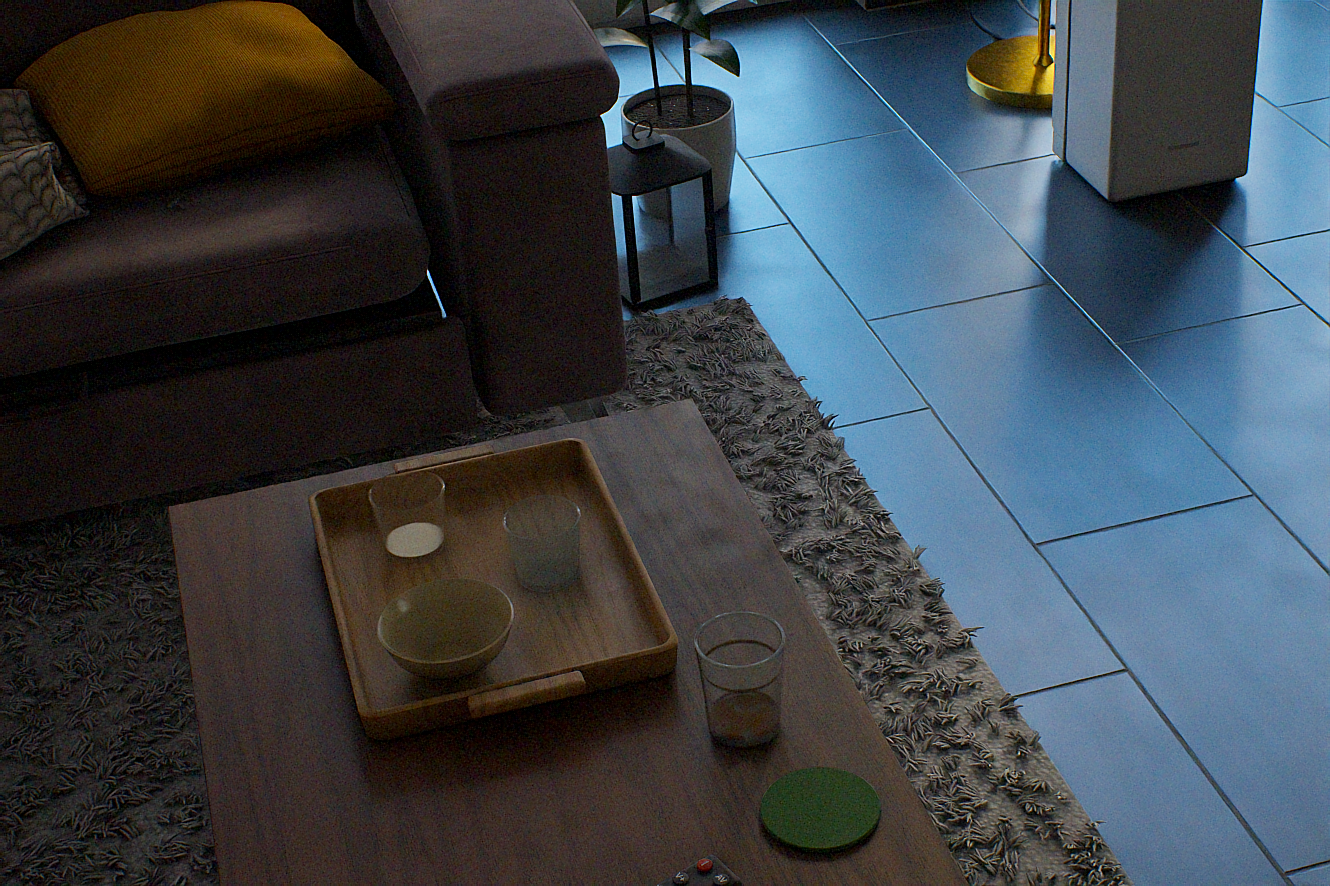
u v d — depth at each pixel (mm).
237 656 1887
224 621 1932
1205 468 2748
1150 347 3014
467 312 2660
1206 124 3345
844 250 3328
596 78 2496
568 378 2706
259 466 2642
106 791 2346
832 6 4204
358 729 1790
